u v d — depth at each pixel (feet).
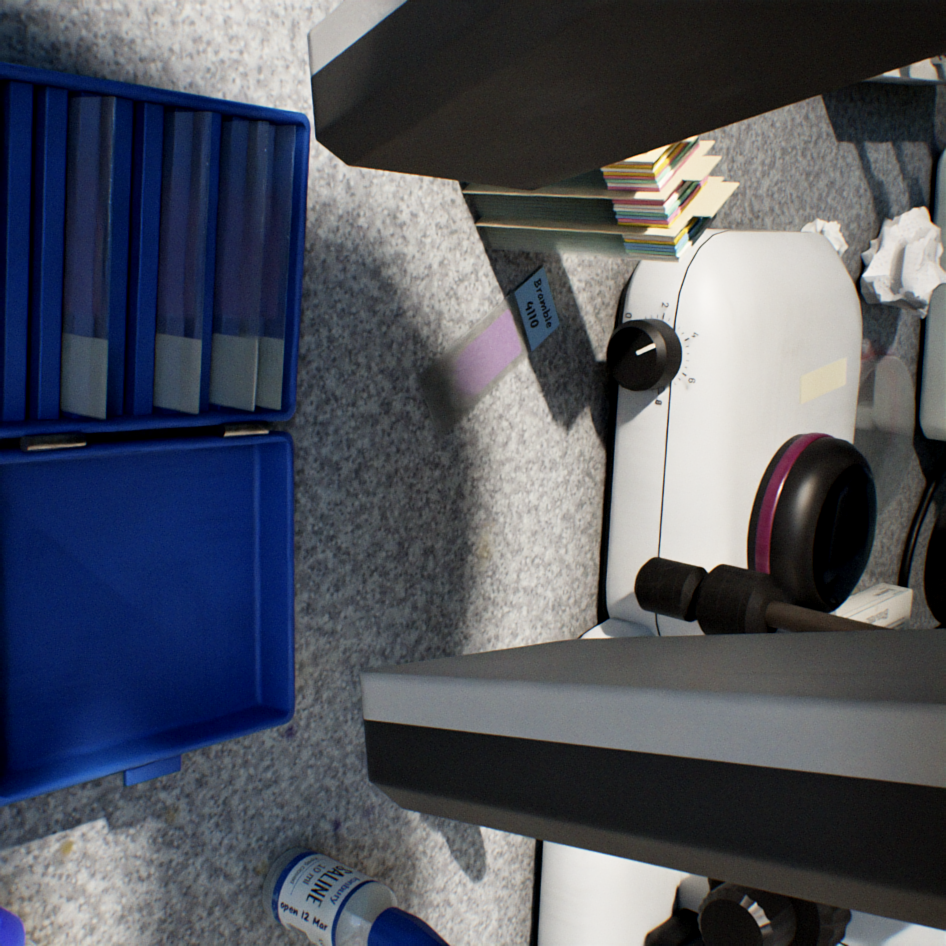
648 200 1.370
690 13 0.227
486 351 1.578
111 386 1.133
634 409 1.740
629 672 0.234
